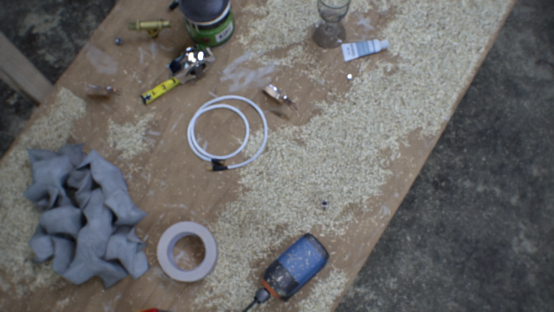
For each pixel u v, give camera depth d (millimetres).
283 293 946
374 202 1219
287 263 949
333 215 1211
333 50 1300
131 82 1281
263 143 1238
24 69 1109
